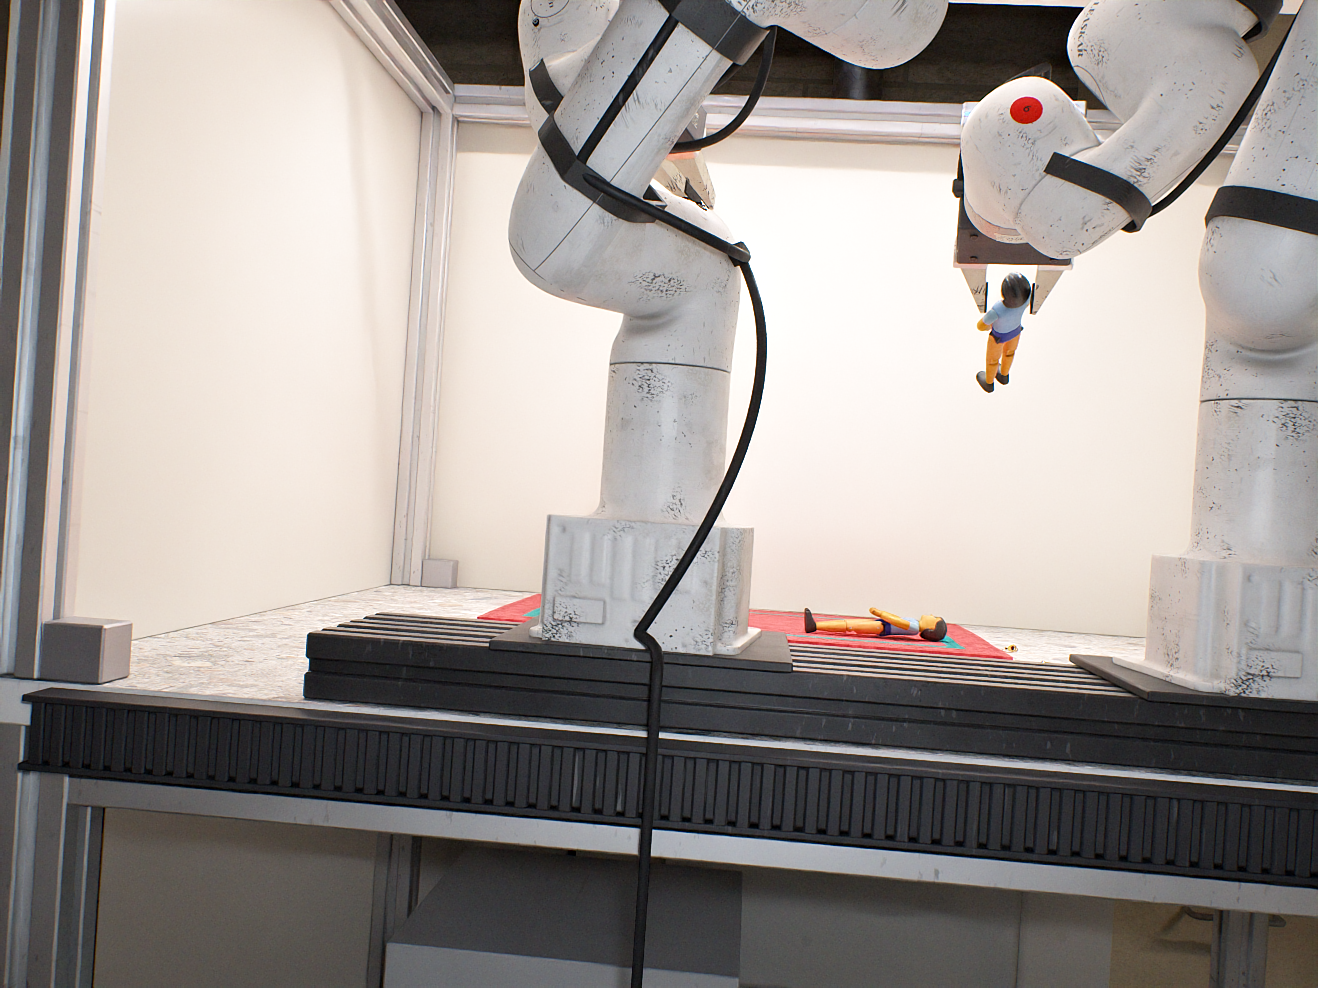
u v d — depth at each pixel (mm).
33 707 731
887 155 1626
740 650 754
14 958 780
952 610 1616
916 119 1593
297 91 1214
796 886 1704
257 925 1813
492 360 1668
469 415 1670
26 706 762
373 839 1800
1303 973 1869
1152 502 1596
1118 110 818
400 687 755
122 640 783
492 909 1252
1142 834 678
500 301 1668
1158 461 1596
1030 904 1707
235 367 1114
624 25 668
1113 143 793
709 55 647
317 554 1357
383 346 1541
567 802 704
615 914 1262
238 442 1131
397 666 763
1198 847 678
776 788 697
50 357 762
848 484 1628
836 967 1700
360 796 713
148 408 961
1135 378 1599
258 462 1180
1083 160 803
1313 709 698
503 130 1669
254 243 1137
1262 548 749
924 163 1622
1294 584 707
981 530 1614
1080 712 722
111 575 922
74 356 787
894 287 1625
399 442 1637
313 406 1314
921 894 1691
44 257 763
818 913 1702
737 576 753
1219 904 713
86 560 886
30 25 765
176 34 965
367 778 714
